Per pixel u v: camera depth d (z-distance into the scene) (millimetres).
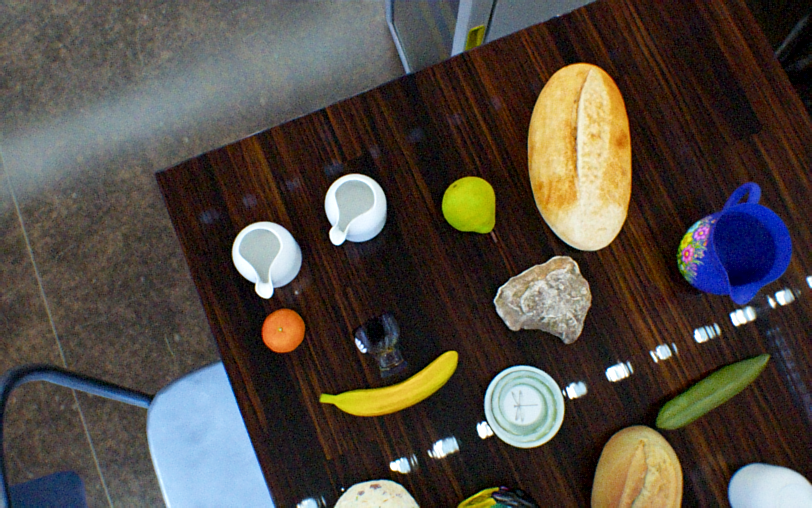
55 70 1827
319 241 804
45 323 1694
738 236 772
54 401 1656
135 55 1835
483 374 774
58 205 1753
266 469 754
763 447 757
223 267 798
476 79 844
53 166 1774
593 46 853
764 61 849
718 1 866
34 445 1636
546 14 1111
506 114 835
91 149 1783
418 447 758
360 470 754
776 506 654
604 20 860
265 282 779
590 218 744
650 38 855
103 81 1820
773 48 1839
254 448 759
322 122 833
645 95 840
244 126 1794
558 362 776
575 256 800
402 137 830
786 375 773
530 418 756
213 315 787
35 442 1637
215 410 1038
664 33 856
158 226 1742
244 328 784
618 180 746
